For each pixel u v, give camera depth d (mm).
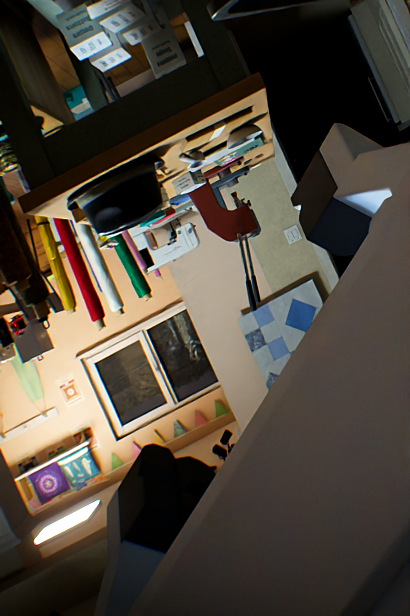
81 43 3282
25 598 5638
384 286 106
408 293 102
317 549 98
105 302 9676
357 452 98
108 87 4969
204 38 2321
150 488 171
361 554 91
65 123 3533
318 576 96
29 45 3481
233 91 2289
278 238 5676
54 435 9608
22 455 9586
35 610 5638
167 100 2318
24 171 2292
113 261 9694
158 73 3701
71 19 3276
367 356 104
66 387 9626
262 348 5580
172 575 124
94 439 9621
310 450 107
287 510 106
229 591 110
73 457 9438
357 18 6911
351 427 101
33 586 5643
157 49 3704
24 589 5640
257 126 2712
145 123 2314
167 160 2613
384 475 93
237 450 123
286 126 9373
